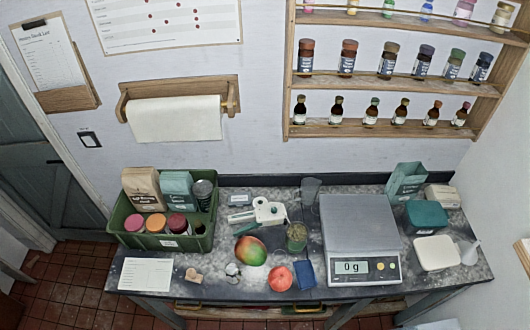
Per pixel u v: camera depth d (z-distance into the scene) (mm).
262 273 895
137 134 813
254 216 1015
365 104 853
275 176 1105
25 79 763
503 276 760
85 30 665
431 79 672
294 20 576
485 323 813
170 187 963
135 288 861
